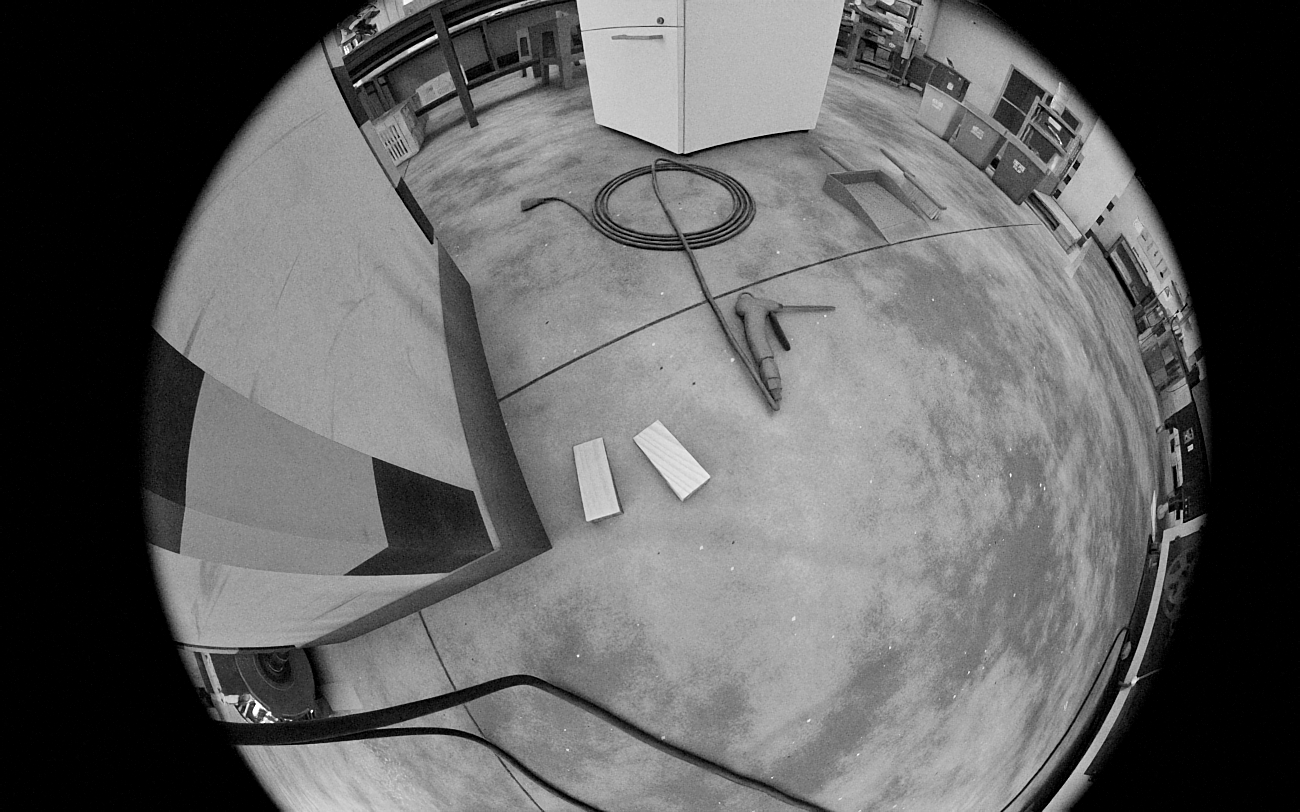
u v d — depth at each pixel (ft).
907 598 1.172
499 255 1.738
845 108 2.836
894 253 1.747
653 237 1.695
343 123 0.297
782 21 0.920
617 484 1.337
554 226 1.793
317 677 0.935
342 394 0.423
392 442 0.558
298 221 0.256
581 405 1.434
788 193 1.895
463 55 4.070
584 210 1.832
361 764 0.754
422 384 0.784
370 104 2.945
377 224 0.644
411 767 0.852
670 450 1.320
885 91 4.106
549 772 0.957
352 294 0.499
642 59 1.267
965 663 1.037
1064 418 1.414
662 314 1.562
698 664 1.135
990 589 1.141
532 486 1.336
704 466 1.355
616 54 1.311
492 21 3.073
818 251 1.710
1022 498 1.267
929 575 1.195
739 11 0.807
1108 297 2.410
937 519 1.266
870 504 1.298
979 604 1.125
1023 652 0.983
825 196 1.908
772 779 0.946
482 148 2.380
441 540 0.583
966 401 1.437
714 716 1.064
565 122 2.422
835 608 1.181
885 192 1.989
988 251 1.901
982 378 1.483
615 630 1.176
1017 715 0.824
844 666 1.104
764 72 1.444
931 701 0.998
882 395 1.441
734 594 1.213
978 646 1.055
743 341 1.516
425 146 2.790
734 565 1.245
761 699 1.081
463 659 1.112
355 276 0.516
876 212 1.869
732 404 1.428
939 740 0.904
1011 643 1.022
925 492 1.305
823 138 2.297
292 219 0.233
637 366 1.483
